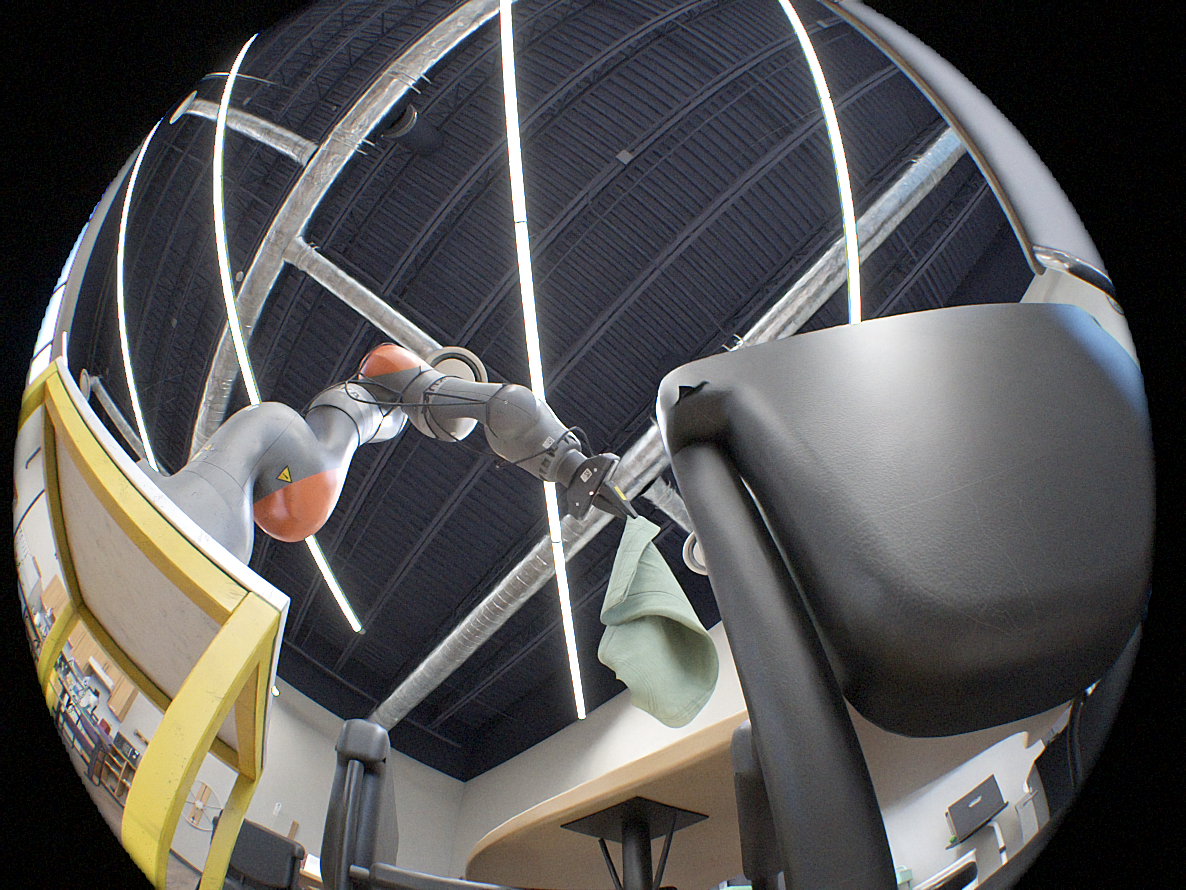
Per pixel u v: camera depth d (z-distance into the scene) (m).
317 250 2.902
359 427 0.764
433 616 6.706
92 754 1.153
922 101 2.465
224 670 0.188
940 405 0.150
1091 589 0.057
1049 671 0.063
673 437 0.240
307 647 6.657
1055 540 0.076
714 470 0.211
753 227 4.031
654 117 3.433
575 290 4.482
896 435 0.146
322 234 3.995
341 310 4.497
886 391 0.172
